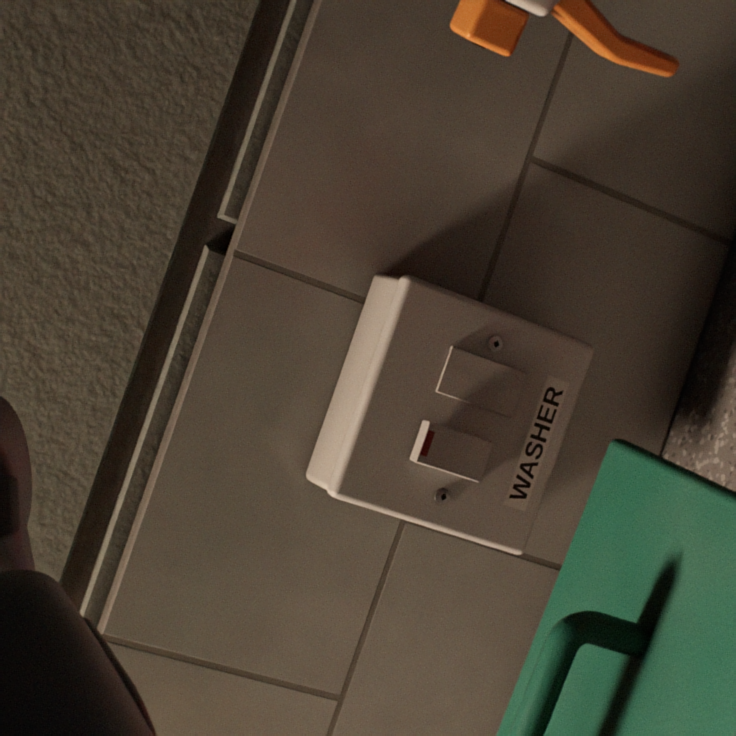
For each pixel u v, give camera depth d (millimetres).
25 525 235
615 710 525
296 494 680
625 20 707
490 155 692
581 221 712
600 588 551
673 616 515
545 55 695
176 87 646
